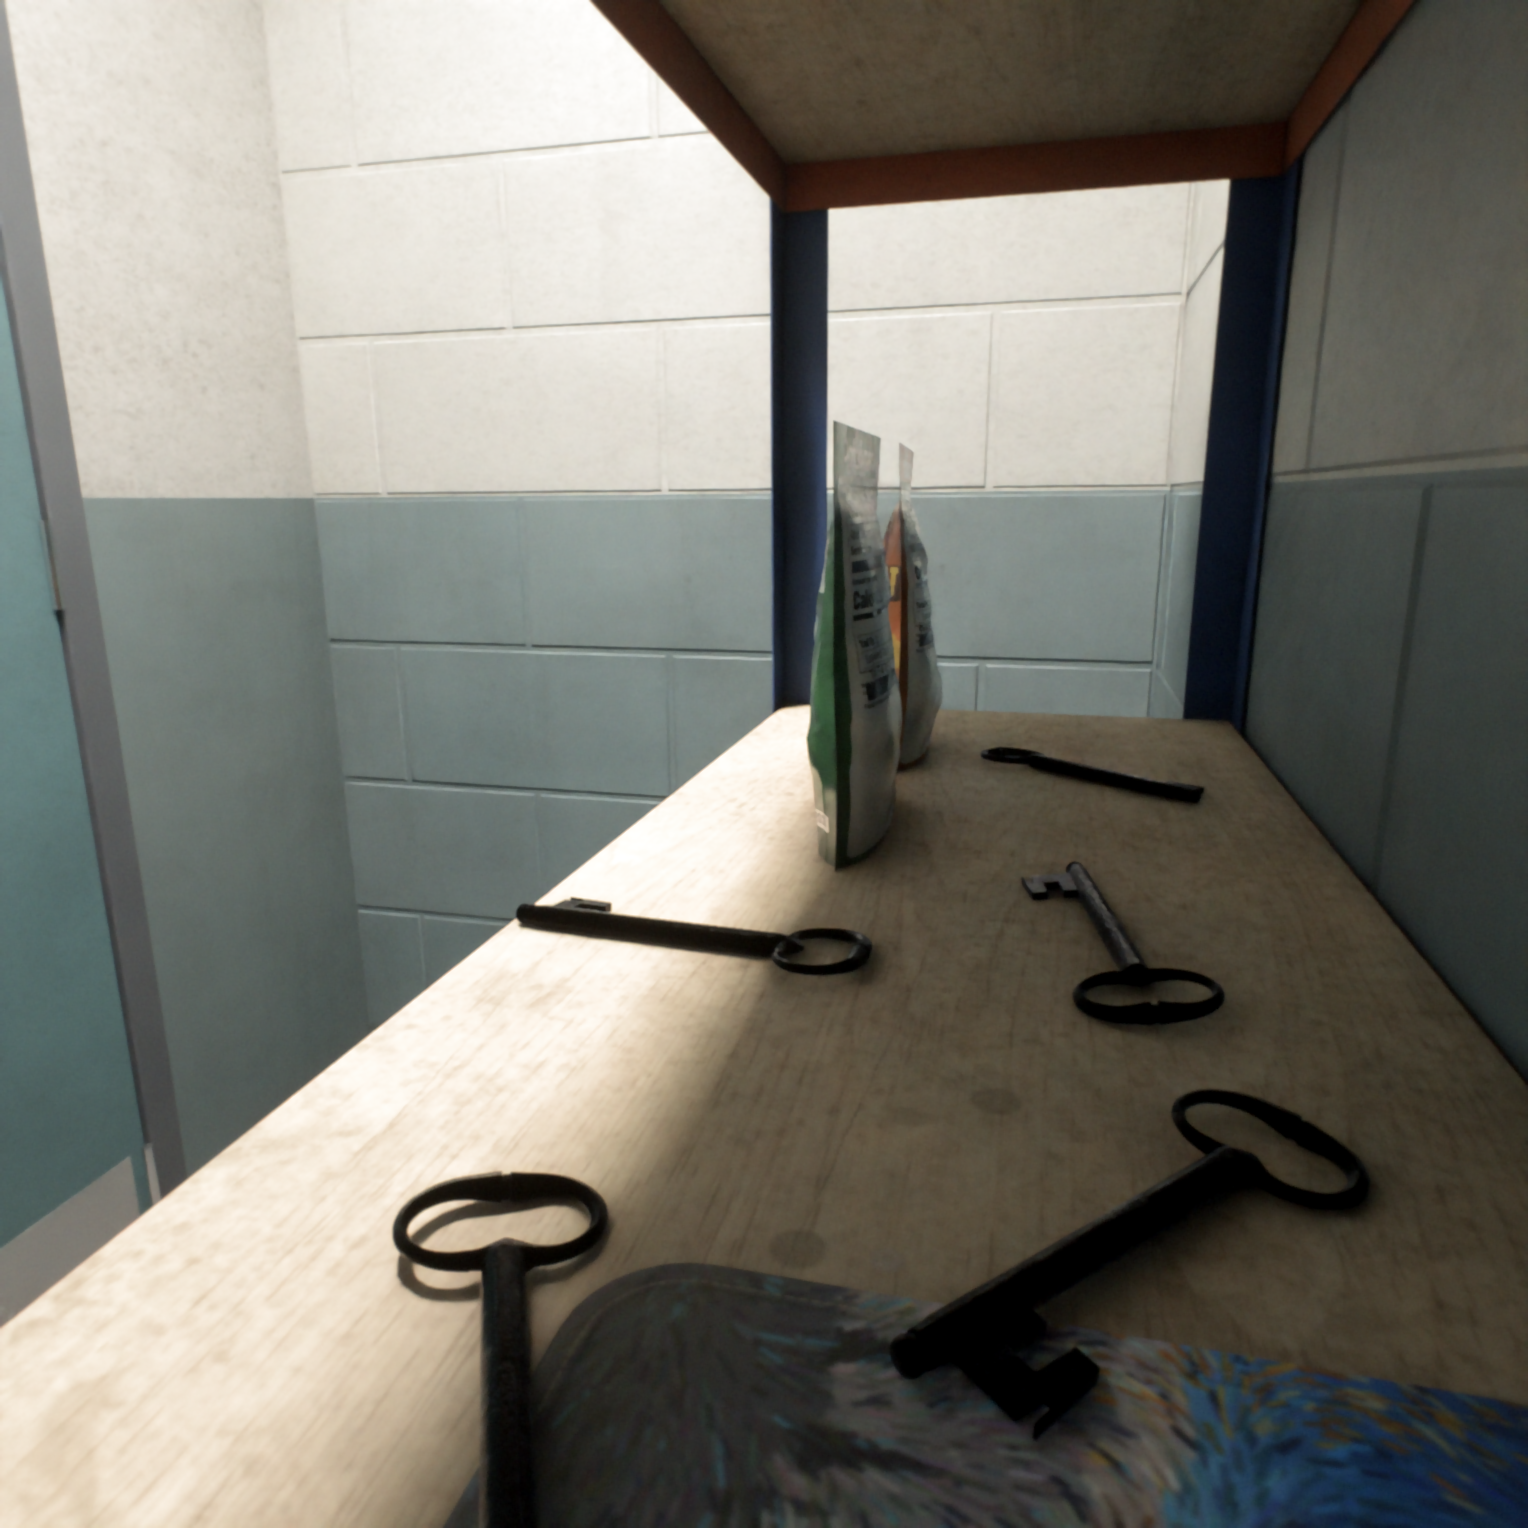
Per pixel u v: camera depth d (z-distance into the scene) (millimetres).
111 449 1296
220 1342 221
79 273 1241
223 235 1452
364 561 1659
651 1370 210
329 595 1688
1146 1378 207
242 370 1499
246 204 1490
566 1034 348
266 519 1561
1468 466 409
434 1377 212
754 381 1449
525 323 1508
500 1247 234
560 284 1483
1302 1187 268
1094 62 627
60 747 1254
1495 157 392
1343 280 591
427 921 1787
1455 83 437
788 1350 215
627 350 1482
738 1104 307
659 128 1403
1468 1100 306
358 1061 332
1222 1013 358
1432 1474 186
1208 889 471
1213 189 1120
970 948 412
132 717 1347
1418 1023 350
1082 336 1337
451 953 1790
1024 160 773
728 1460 190
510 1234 253
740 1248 248
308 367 1606
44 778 1236
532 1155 283
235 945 1544
